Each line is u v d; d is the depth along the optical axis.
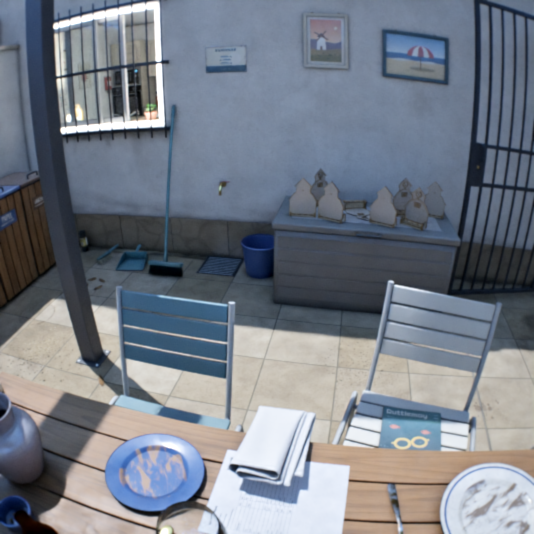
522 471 0.669
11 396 0.965
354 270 2.517
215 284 3.022
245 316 2.647
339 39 2.425
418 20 2.214
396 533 0.622
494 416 1.717
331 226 2.428
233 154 3.005
